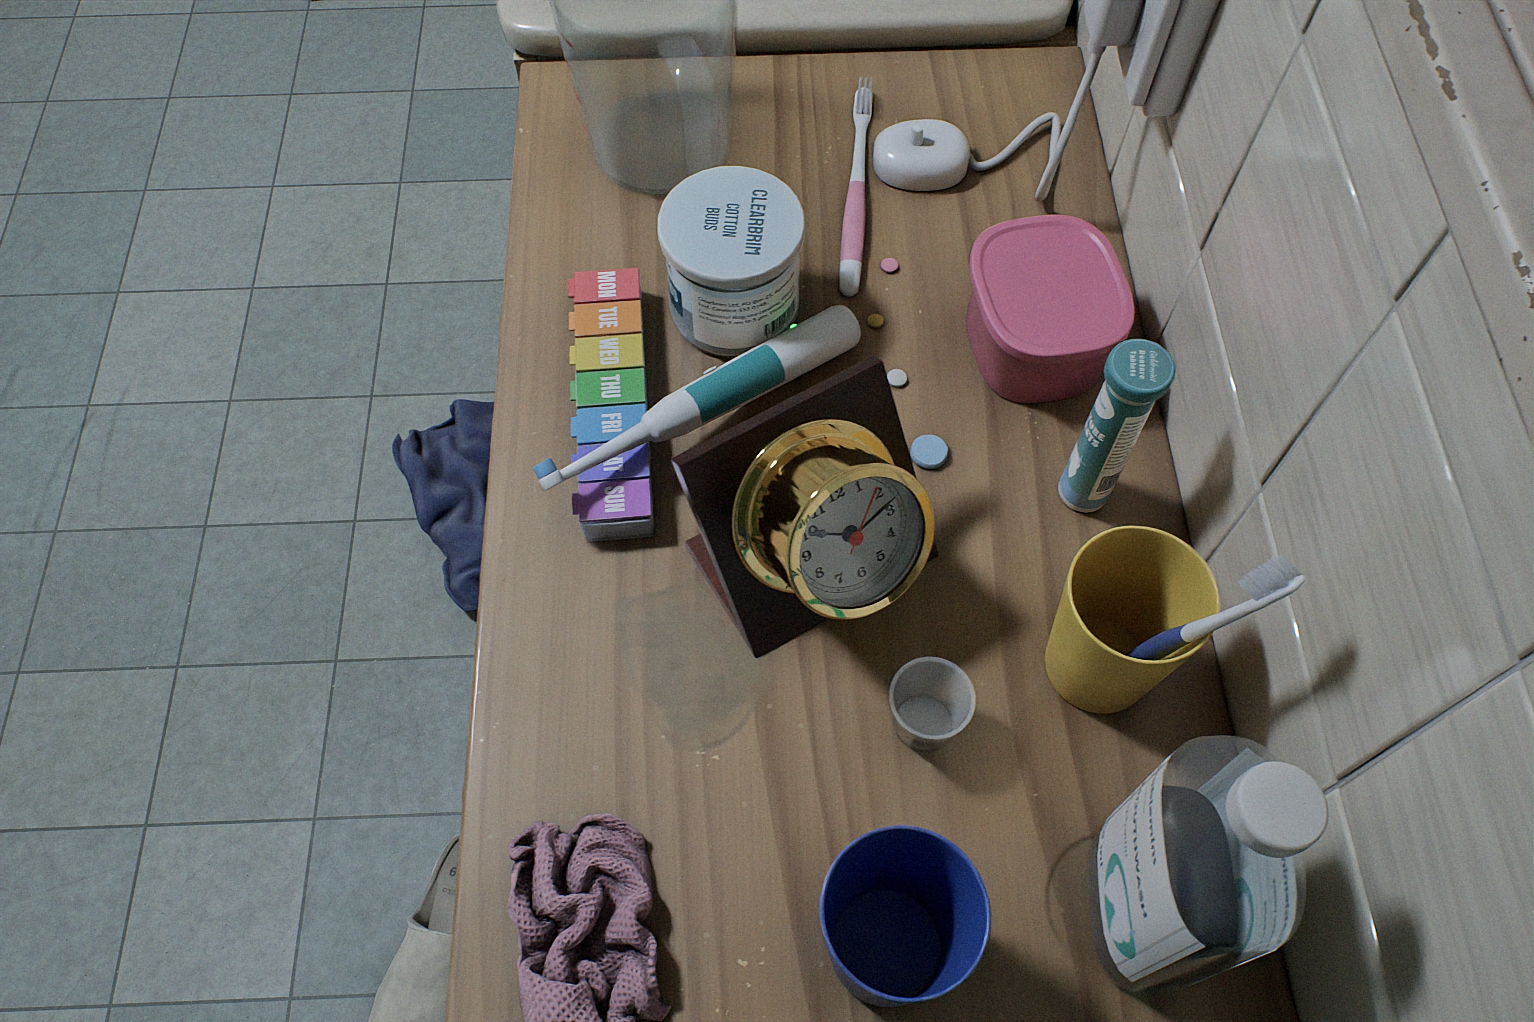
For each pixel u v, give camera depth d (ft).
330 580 5.299
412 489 5.331
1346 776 1.809
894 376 2.547
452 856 4.693
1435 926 1.572
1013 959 2.022
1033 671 2.257
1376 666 1.698
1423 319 1.551
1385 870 1.692
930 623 2.302
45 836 4.789
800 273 2.691
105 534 5.407
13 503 5.482
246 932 4.618
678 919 2.053
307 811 4.831
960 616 2.309
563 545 2.381
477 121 6.561
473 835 2.120
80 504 5.478
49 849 4.765
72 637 5.179
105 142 6.498
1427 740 1.576
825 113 2.915
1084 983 2.004
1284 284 1.945
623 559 2.367
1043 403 2.531
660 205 2.783
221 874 4.719
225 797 4.858
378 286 6.045
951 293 2.664
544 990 1.894
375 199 6.308
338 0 7.005
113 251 6.153
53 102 6.636
